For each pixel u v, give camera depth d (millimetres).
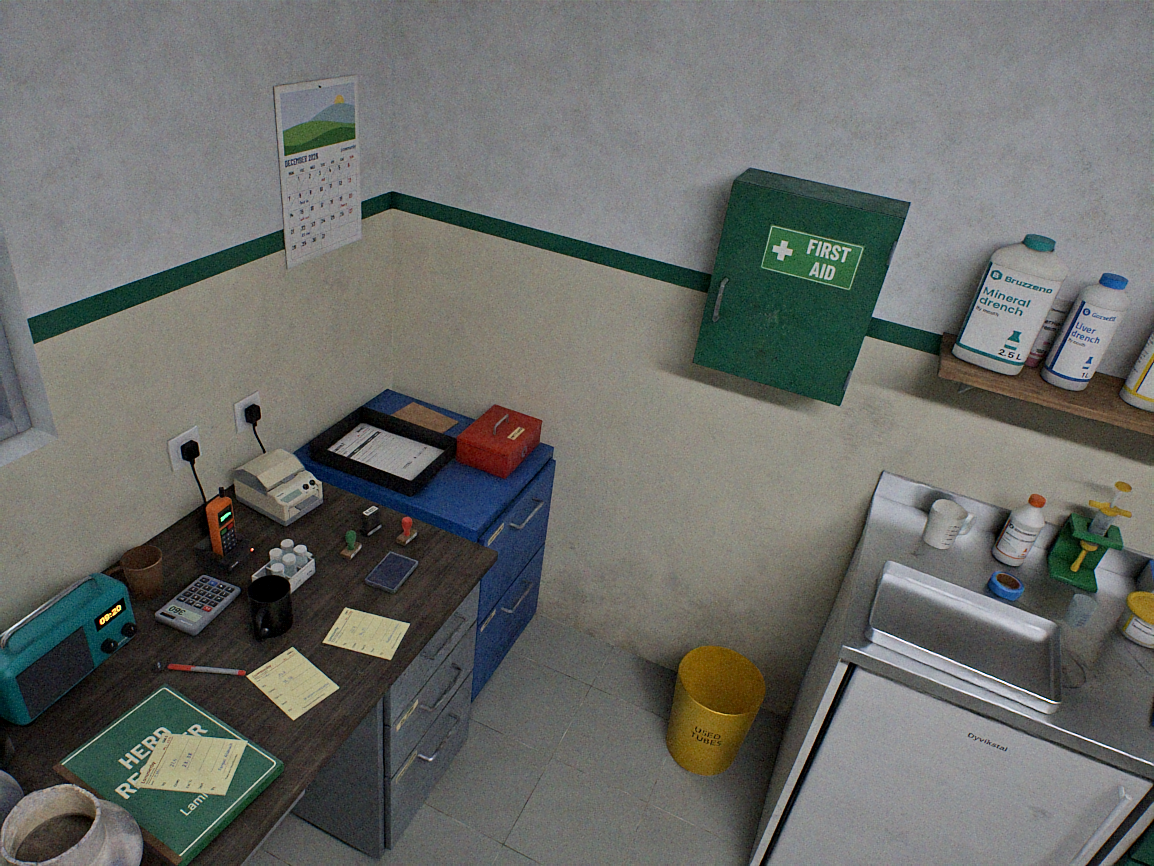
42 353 1452
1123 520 1855
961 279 1766
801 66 1706
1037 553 1932
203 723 1427
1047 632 1687
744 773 2369
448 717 2058
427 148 2166
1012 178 1640
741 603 2426
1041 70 1540
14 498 1492
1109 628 1731
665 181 1939
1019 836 1661
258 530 1903
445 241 2277
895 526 1958
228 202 1739
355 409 2459
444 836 2103
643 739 2429
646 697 2565
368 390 2493
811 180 1801
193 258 1699
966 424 1904
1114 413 1567
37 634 1385
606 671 2636
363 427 2366
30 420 1551
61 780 1329
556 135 1999
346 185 2075
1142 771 1449
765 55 1725
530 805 2205
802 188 1727
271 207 1861
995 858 1714
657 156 1919
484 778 2258
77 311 1489
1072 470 1852
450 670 1958
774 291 1785
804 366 1835
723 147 1847
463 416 2498
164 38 1476
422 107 2117
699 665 2403
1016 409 1842
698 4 1734
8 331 1445
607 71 1878
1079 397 1611
